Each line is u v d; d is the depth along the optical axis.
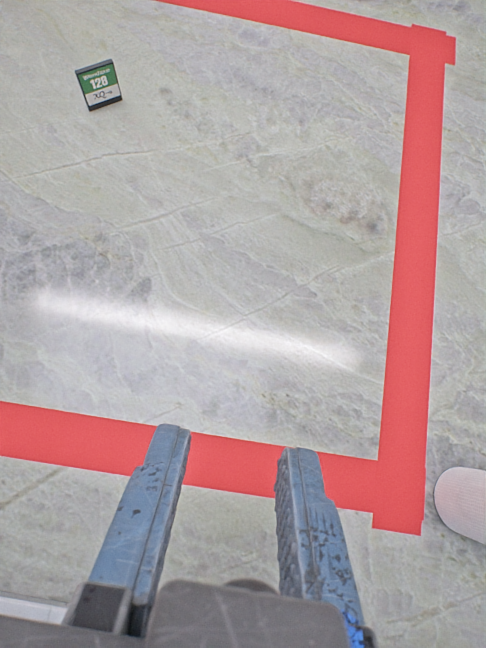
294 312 0.311
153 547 0.086
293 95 0.359
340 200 0.337
